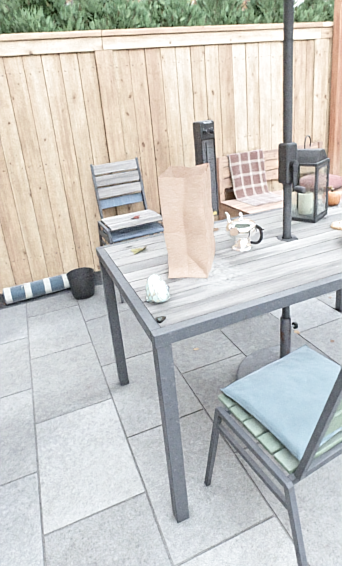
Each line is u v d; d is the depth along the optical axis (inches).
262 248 65.89
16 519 57.90
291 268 57.12
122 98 127.84
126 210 138.59
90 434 72.09
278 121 151.80
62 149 125.51
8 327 113.08
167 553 51.47
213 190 132.67
